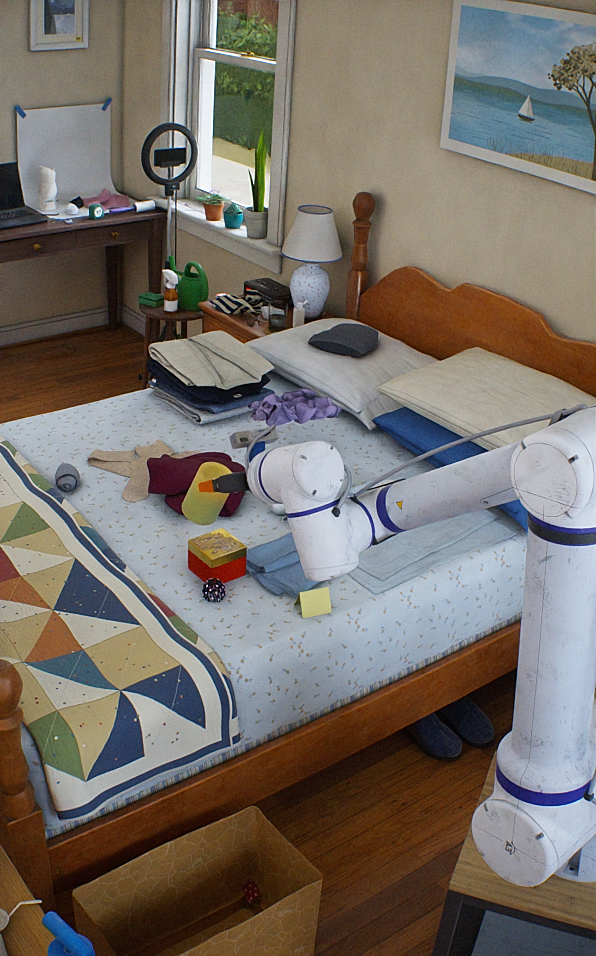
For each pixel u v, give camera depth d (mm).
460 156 3235
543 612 1371
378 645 2345
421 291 3443
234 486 1873
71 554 2384
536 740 1449
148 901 2072
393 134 3456
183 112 4570
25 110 4602
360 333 3352
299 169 3923
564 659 1383
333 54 3590
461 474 1631
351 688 2345
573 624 1361
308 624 2239
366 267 3754
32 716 1887
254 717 2171
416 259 3529
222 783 2162
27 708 1901
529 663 1418
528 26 2836
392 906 2277
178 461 2644
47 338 5192
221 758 2175
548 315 3115
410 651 2438
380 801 2577
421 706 2526
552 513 1292
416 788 2624
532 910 1649
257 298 3950
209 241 4539
